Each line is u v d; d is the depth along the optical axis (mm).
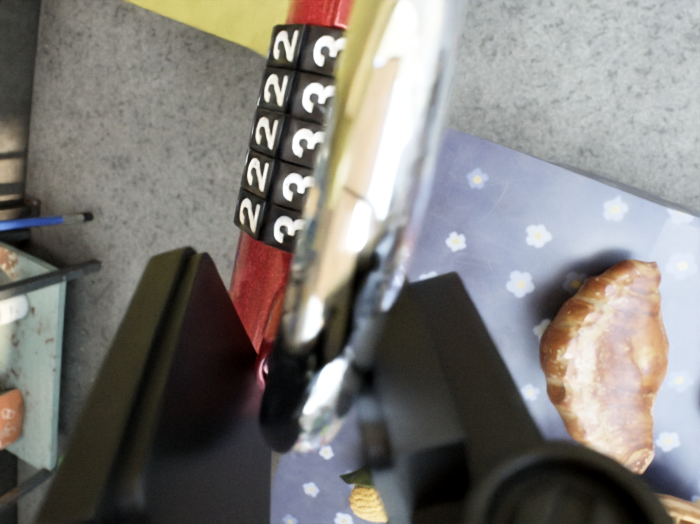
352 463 426
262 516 57
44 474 1519
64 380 1641
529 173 328
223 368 58
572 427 294
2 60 1277
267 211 79
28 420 1512
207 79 1212
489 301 356
